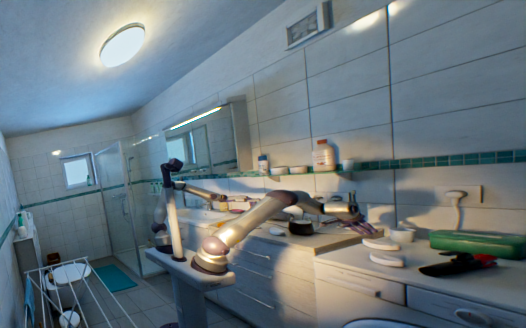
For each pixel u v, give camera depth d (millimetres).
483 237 682
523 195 666
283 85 1193
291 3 1096
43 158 2764
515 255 633
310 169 1155
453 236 719
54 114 2153
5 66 1168
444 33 732
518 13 623
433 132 790
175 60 1528
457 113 739
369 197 973
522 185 665
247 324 1371
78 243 2905
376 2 853
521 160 659
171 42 1281
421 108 803
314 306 961
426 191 829
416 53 790
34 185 2777
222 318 1462
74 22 950
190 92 1831
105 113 2508
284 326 1109
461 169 753
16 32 936
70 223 2871
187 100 1881
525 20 617
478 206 738
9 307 879
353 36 922
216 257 903
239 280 1316
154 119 2388
